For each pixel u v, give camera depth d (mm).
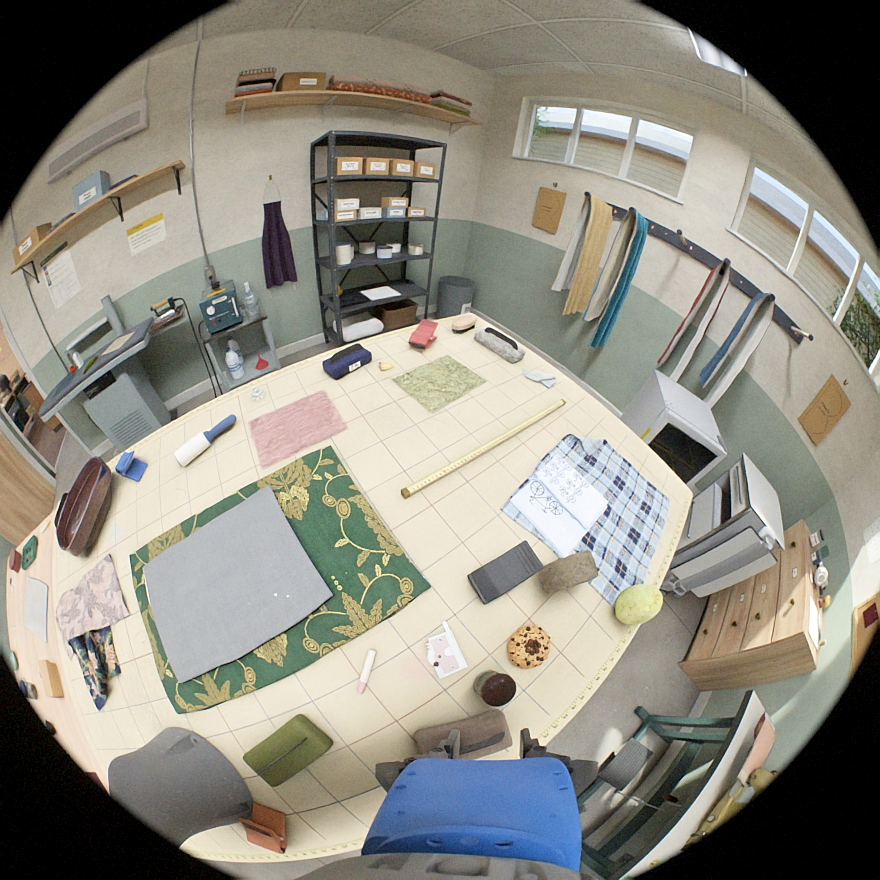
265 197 1182
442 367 856
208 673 245
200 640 273
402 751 239
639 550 507
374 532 484
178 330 1397
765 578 611
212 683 235
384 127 1172
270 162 988
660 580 454
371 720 274
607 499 597
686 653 860
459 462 609
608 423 788
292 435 623
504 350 916
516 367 915
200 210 931
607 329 1665
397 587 425
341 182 1423
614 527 547
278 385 739
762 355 845
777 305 592
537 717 285
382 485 571
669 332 1444
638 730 596
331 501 516
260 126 710
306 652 325
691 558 895
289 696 275
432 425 695
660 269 1265
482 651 373
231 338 1645
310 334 2309
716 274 761
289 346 2231
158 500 443
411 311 2392
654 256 1248
